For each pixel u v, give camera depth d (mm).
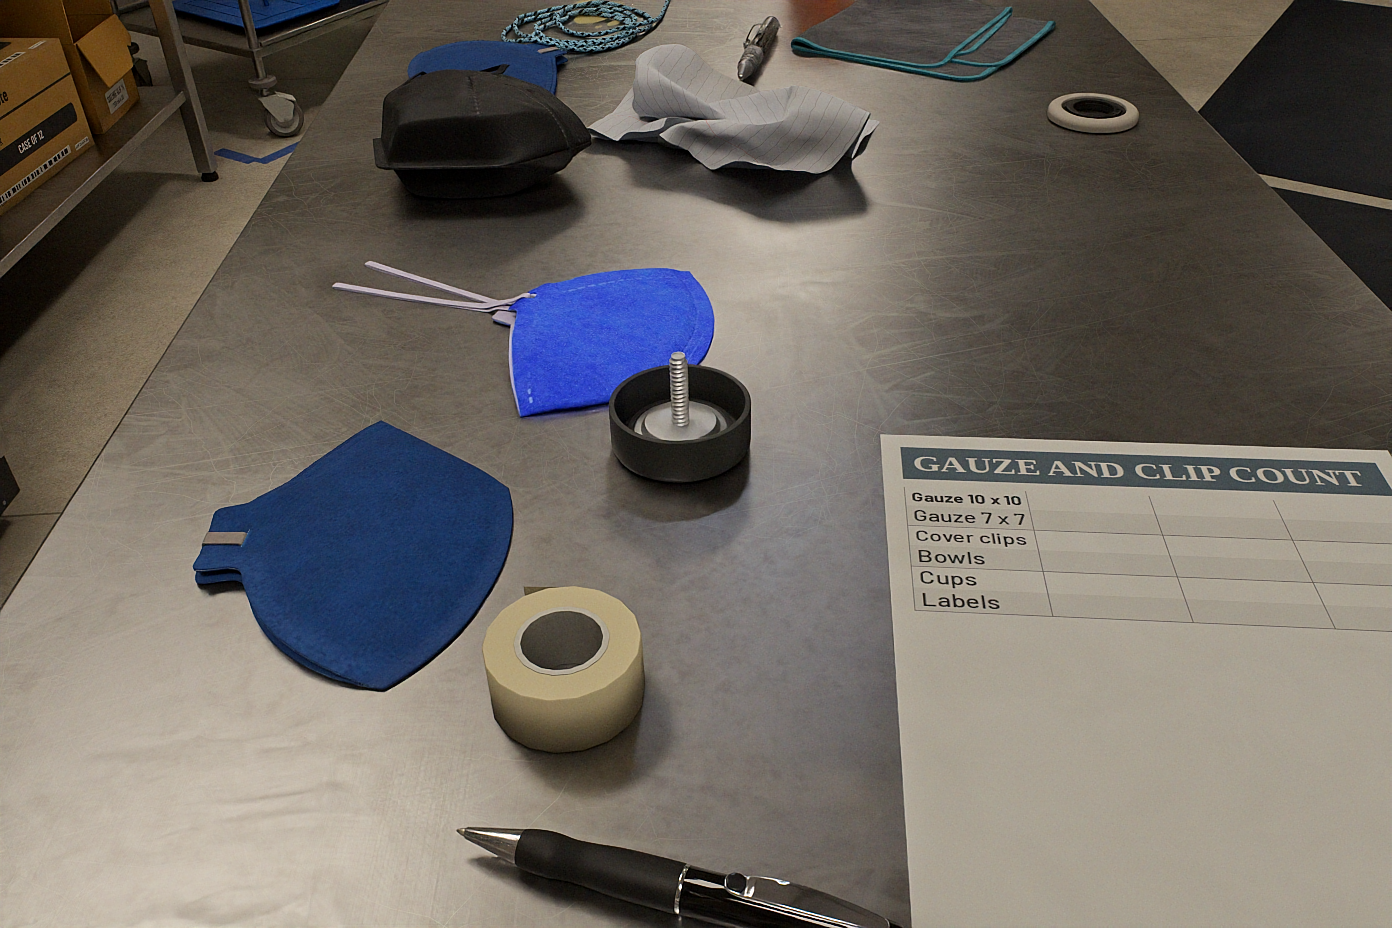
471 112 692
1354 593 429
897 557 450
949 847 348
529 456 509
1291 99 3131
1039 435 513
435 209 709
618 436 491
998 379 549
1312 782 364
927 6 979
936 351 569
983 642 414
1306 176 2758
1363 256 2428
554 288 607
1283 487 479
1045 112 811
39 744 389
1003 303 605
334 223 697
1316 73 3282
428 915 336
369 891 343
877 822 357
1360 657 404
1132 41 3569
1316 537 454
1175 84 3272
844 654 413
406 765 378
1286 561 443
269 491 482
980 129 790
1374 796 359
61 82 2382
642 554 457
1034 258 643
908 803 361
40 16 2404
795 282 627
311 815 364
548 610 397
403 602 427
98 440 2027
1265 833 350
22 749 387
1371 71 3285
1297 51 3429
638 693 389
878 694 398
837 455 505
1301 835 349
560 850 337
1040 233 666
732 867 346
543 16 1003
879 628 422
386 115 727
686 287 621
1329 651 407
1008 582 438
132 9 3238
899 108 823
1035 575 440
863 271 635
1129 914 330
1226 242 653
